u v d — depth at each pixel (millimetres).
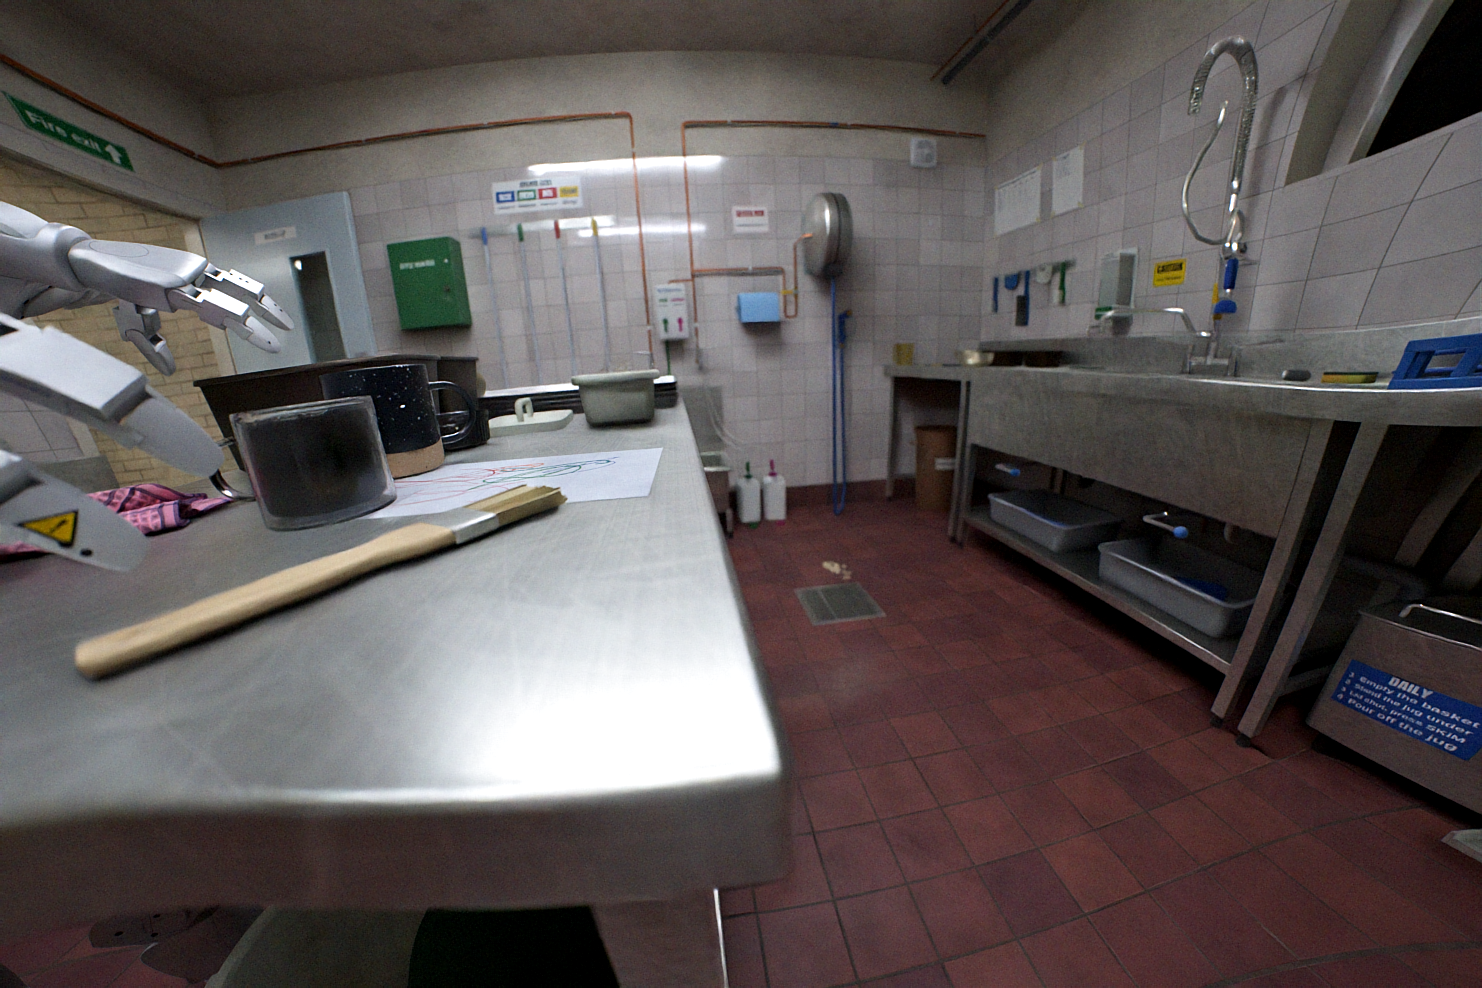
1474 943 609
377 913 438
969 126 2487
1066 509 2022
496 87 2187
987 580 1982
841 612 1824
